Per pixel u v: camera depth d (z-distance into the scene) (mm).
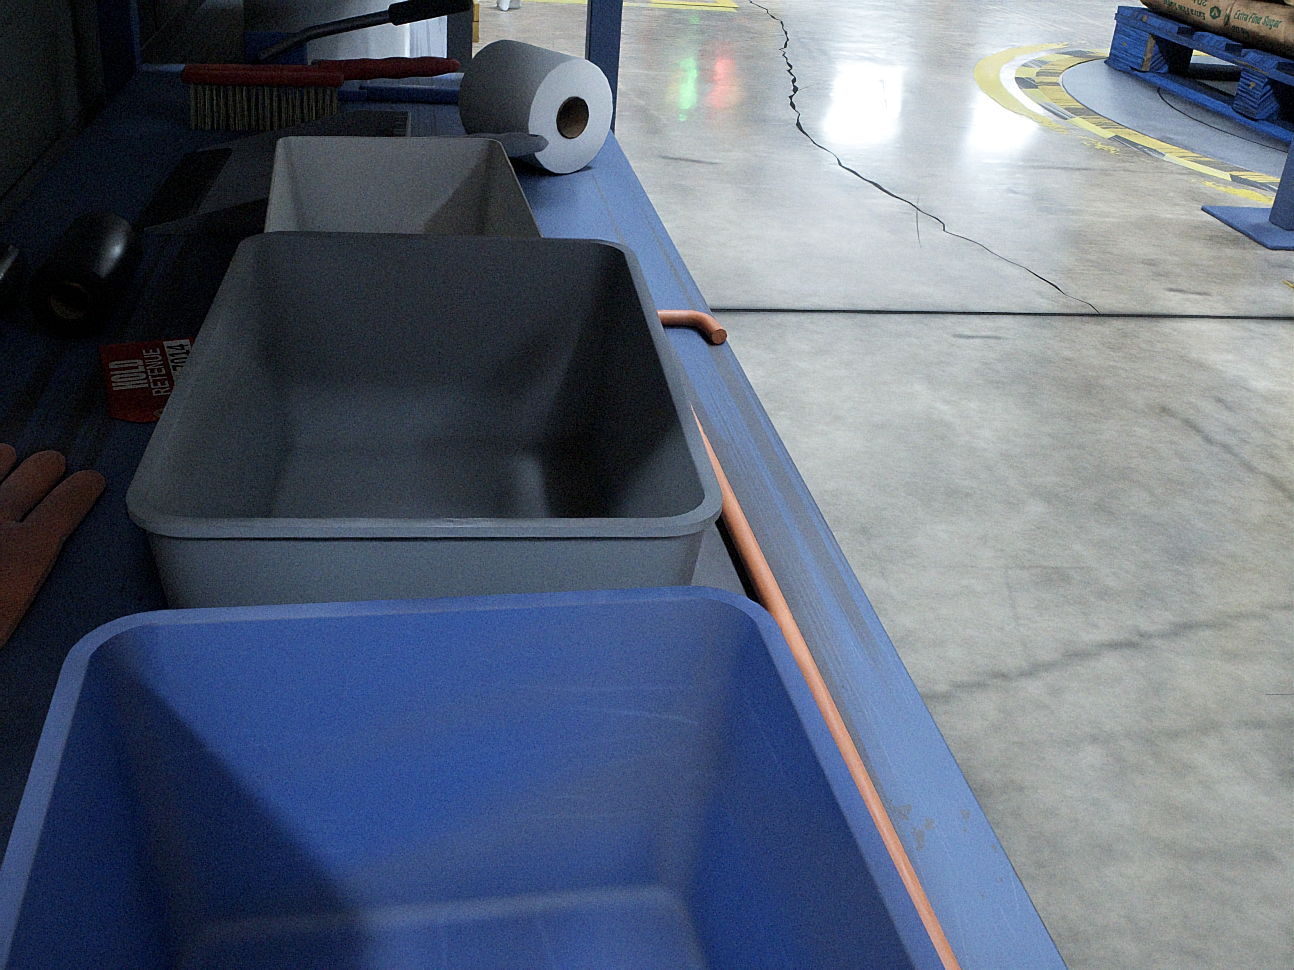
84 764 340
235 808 405
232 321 601
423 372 722
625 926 438
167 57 1977
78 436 720
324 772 406
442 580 451
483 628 397
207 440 533
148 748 386
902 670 583
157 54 2144
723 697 415
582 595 404
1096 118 2643
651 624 408
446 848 427
